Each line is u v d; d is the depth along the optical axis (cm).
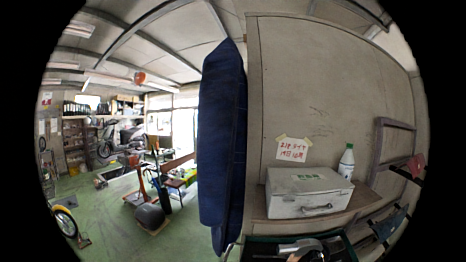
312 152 44.3
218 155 34.3
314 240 17.4
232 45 38.6
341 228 39.9
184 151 569.3
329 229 42.4
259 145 49.1
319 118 42.5
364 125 35.8
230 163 47.0
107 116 260.8
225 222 50.7
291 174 38.2
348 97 37.5
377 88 30.1
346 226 38.8
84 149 177.5
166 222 127.4
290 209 26.8
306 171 39.5
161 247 82.0
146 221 97.3
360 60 31.7
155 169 212.6
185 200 192.1
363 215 34.9
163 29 112.6
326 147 42.5
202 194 35.5
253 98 48.1
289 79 44.2
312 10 62.2
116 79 158.6
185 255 80.0
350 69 35.1
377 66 27.0
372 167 31.4
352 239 35.6
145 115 438.3
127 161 133.6
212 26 125.1
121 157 133.6
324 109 41.6
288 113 45.7
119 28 70.8
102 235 49.8
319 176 33.7
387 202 25.9
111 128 222.9
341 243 26.8
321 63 39.4
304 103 43.6
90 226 46.1
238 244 44.5
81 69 93.9
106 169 237.4
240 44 173.6
